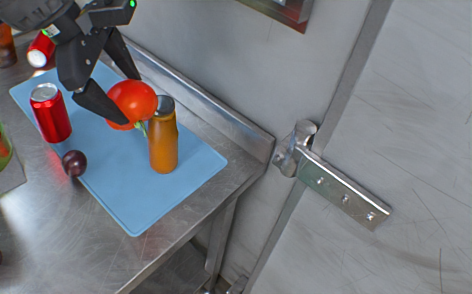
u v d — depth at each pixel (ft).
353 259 1.803
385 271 1.672
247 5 1.740
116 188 1.970
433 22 0.928
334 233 1.799
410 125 1.174
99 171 2.032
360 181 1.484
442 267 1.387
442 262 1.374
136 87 1.411
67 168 1.847
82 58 1.109
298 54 1.714
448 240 1.296
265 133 2.176
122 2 1.023
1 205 1.747
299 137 1.578
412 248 1.463
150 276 3.594
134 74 1.504
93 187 1.946
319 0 1.466
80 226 1.767
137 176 2.056
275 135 2.166
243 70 2.048
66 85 1.108
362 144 1.373
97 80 2.627
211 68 2.238
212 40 2.086
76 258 1.639
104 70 2.729
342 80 1.275
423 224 1.353
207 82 2.346
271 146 2.169
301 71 1.760
